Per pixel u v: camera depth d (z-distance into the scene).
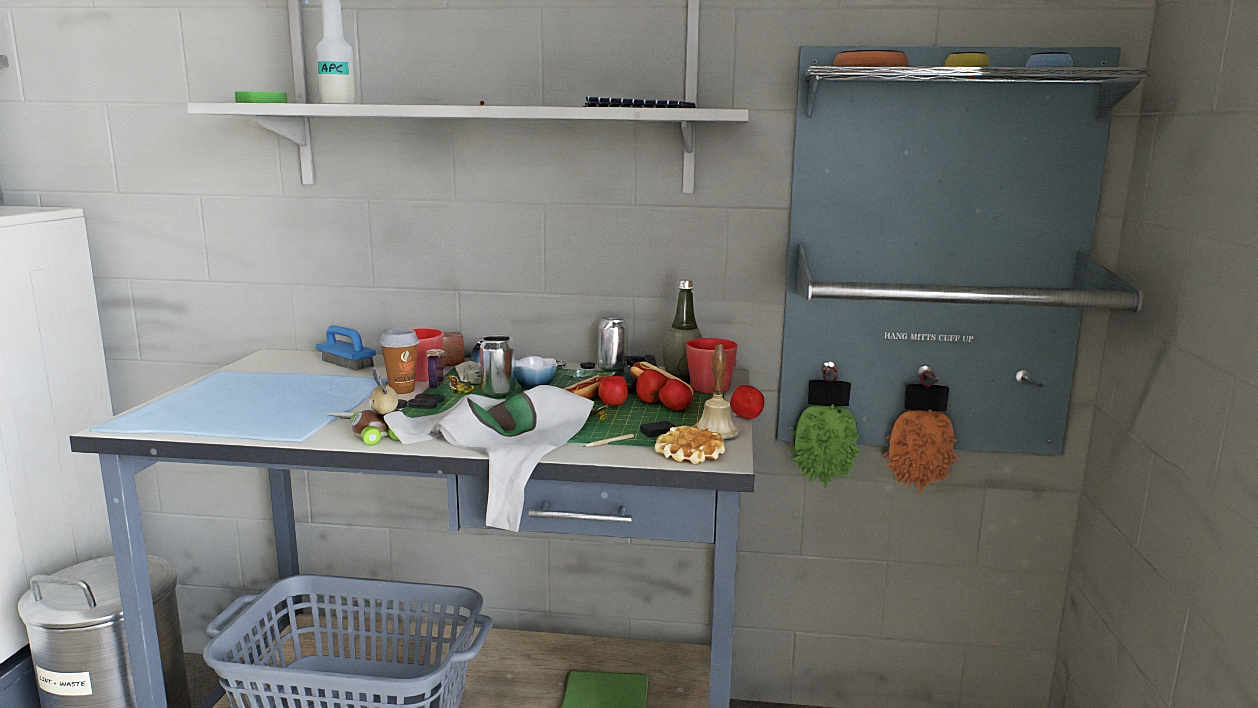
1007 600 2.019
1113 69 1.539
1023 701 2.079
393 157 1.926
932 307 1.853
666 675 1.959
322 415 1.581
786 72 1.787
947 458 1.886
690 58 1.788
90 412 2.027
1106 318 1.836
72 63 1.957
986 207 1.790
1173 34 1.609
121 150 1.995
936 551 2.009
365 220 1.969
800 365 1.918
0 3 1.942
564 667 1.983
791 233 1.848
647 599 2.126
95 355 2.035
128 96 1.961
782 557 2.057
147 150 1.987
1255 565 1.293
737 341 1.940
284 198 1.979
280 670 1.579
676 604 2.121
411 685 1.554
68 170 2.022
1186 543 1.488
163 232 2.033
